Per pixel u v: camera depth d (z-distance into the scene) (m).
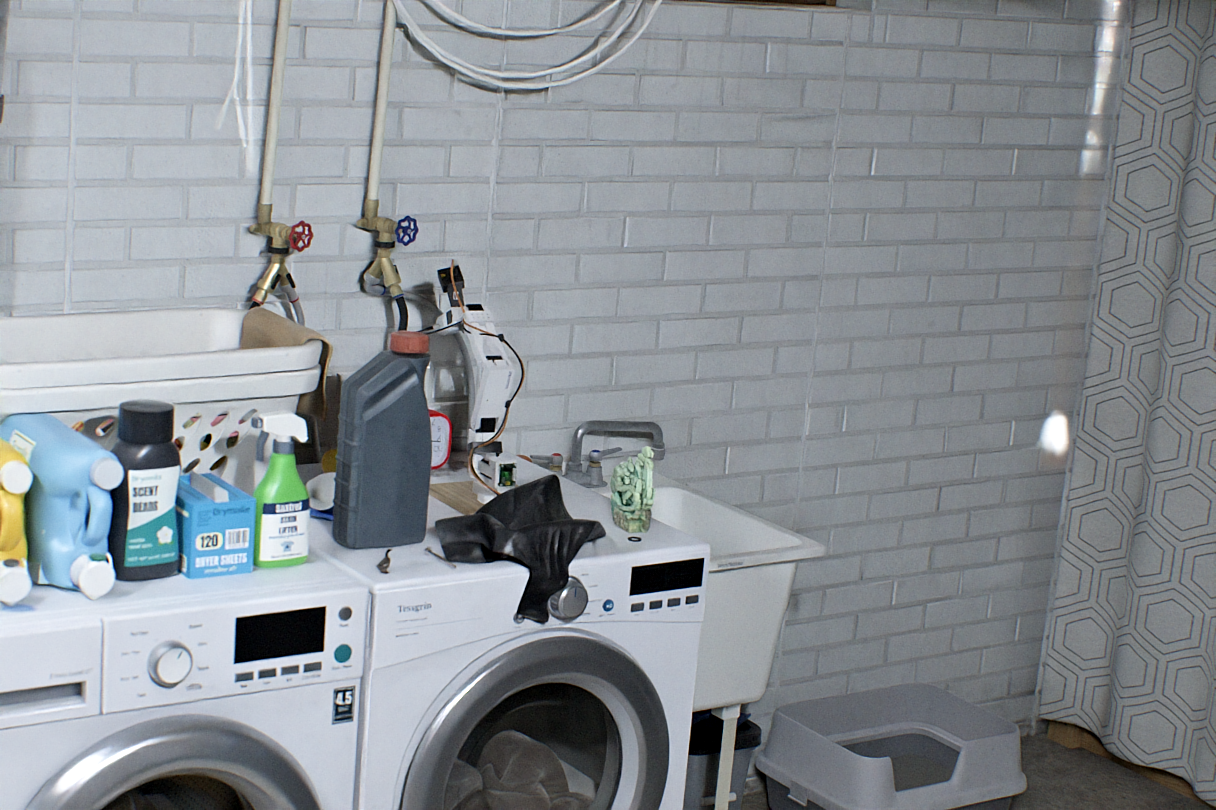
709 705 4.541
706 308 5.028
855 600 5.514
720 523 4.776
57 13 4.014
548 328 4.793
